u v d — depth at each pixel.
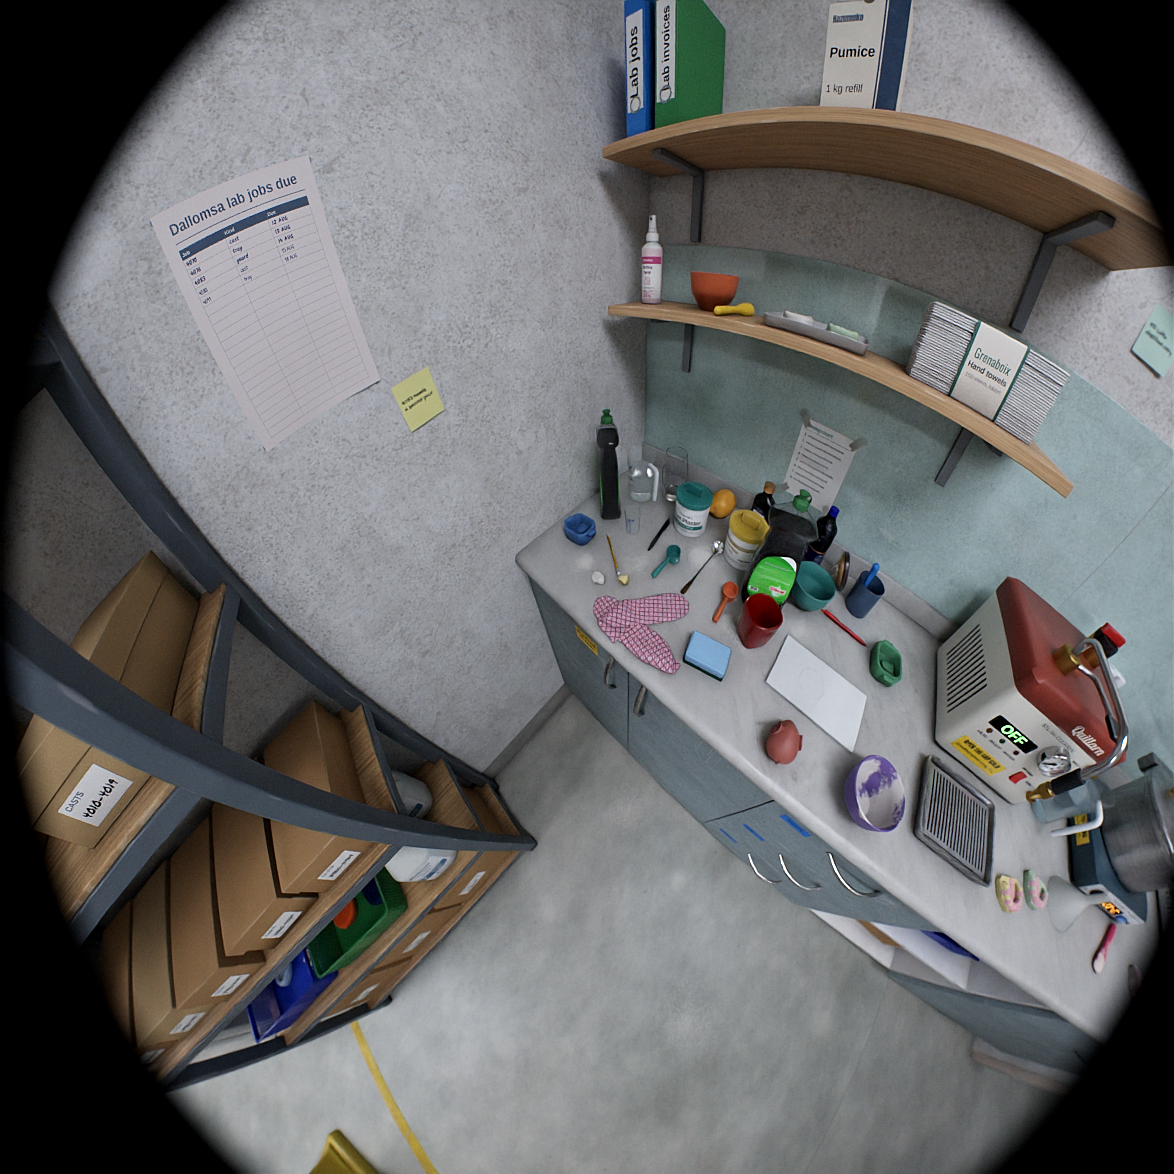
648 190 0.530
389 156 0.207
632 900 0.922
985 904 0.221
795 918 0.811
